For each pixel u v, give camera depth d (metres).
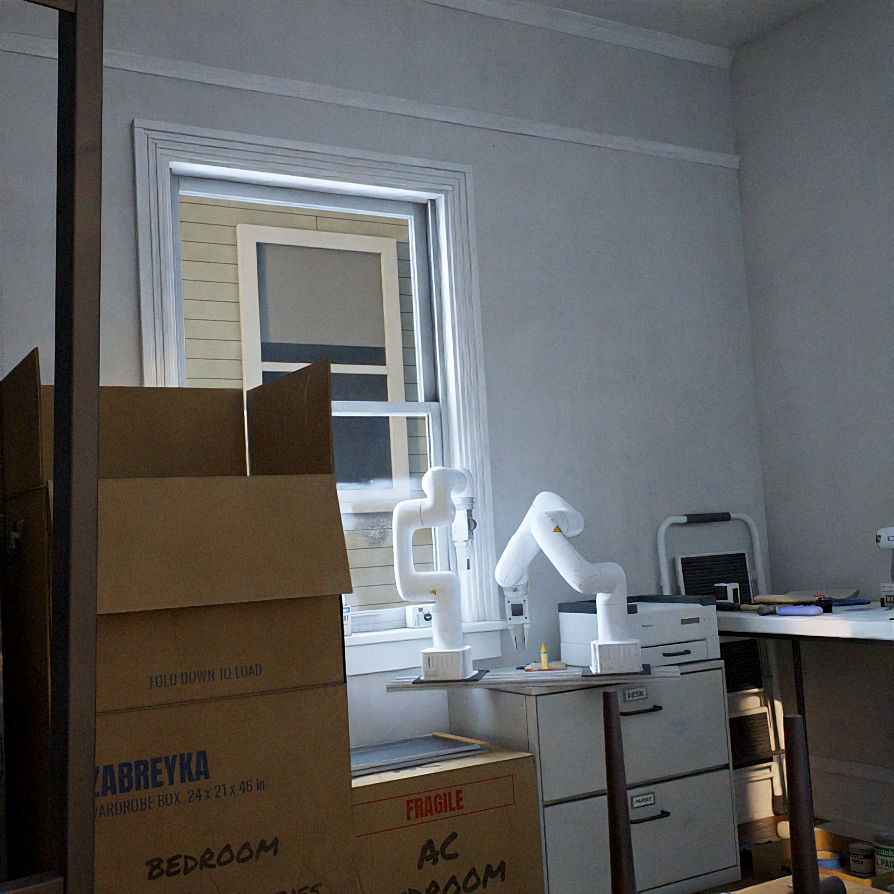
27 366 2.195
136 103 2.985
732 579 3.827
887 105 3.550
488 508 3.390
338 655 2.362
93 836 0.892
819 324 3.793
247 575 2.216
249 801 2.232
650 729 3.061
